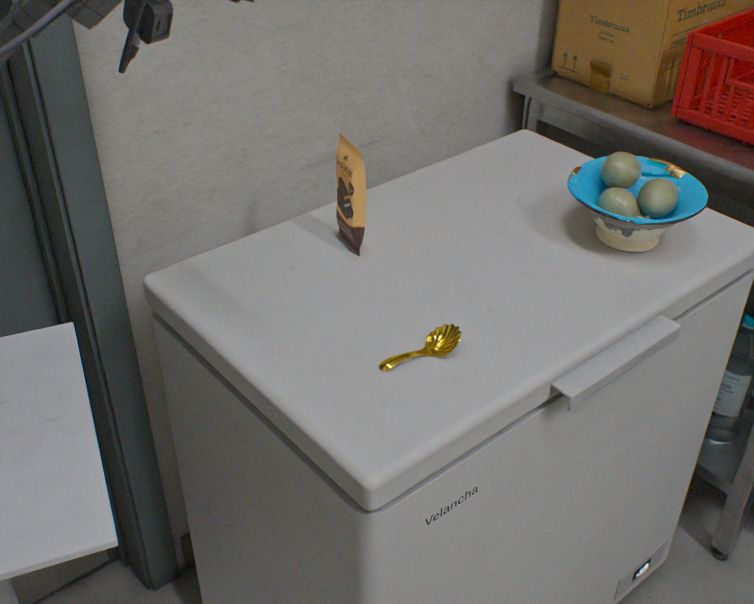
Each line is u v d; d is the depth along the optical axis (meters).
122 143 1.321
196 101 1.372
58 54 1.183
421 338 1.170
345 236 1.367
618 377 1.171
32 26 0.746
